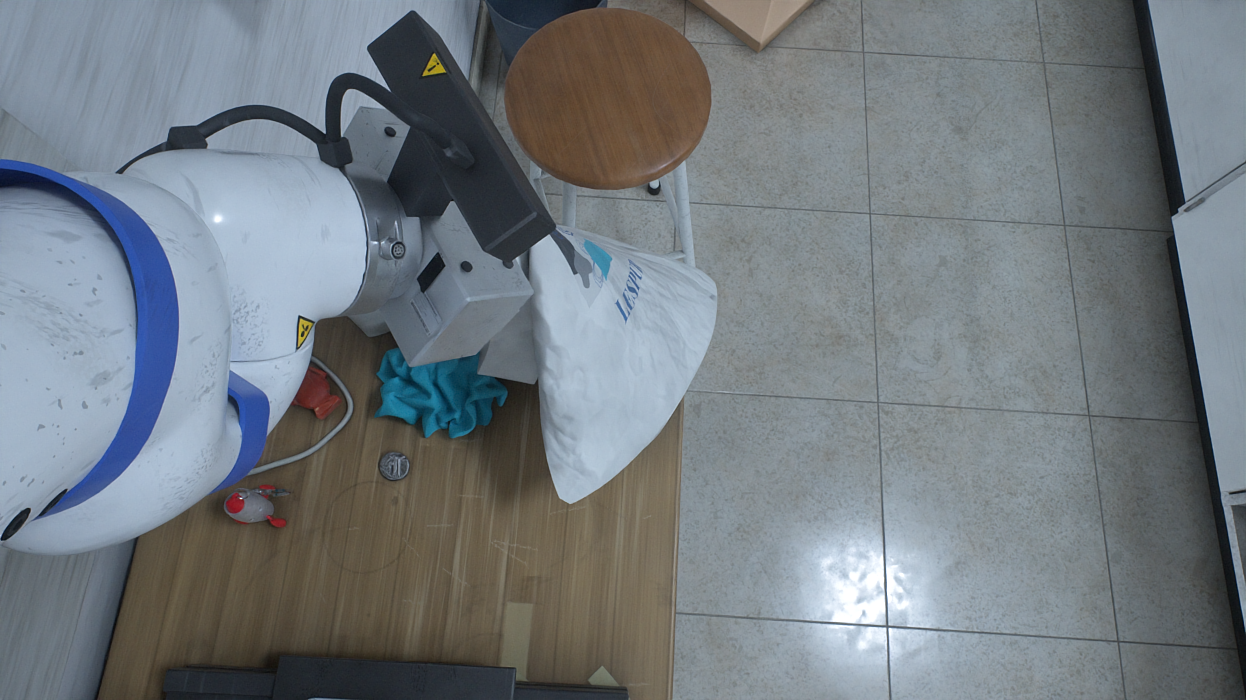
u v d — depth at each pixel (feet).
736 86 6.045
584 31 3.727
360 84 0.990
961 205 5.742
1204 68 5.210
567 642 2.010
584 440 1.780
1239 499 4.616
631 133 3.552
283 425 2.180
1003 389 5.302
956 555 4.952
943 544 4.973
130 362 0.665
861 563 4.931
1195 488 5.106
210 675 1.852
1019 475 5.118
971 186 5.793
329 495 2.121
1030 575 4.919
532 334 1.673
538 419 2.194
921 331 5.427
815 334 5.411
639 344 1.897
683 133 3.560
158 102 2.121
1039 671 4.743
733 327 5.420
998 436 5.199
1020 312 5.481
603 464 1.831
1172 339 5.430
